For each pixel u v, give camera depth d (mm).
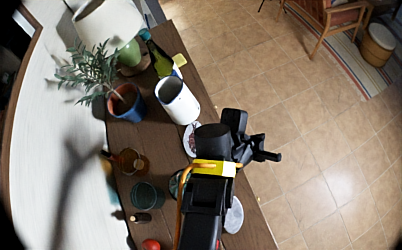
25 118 365
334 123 1439
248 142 409
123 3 603
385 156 1207
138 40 1000
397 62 1475
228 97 1729
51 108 497
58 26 630
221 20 2155
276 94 1650
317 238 1131
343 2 1339
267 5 2137
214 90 1786
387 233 940
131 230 613
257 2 2192
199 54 1996
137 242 591
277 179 1384
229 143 335
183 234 245
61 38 644
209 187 290
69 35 719
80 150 583
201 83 791
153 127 758
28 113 382
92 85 523
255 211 568
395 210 994
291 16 1991
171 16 2393
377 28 1298
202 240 235
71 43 726
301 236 1170
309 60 1714
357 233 1046
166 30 979
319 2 1263
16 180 269
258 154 407
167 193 646
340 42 1723
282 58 1780
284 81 1681
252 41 1931
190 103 660
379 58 1388
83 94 730
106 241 480
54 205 361
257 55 1847
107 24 578
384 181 1133
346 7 1175
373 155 1246
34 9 450
